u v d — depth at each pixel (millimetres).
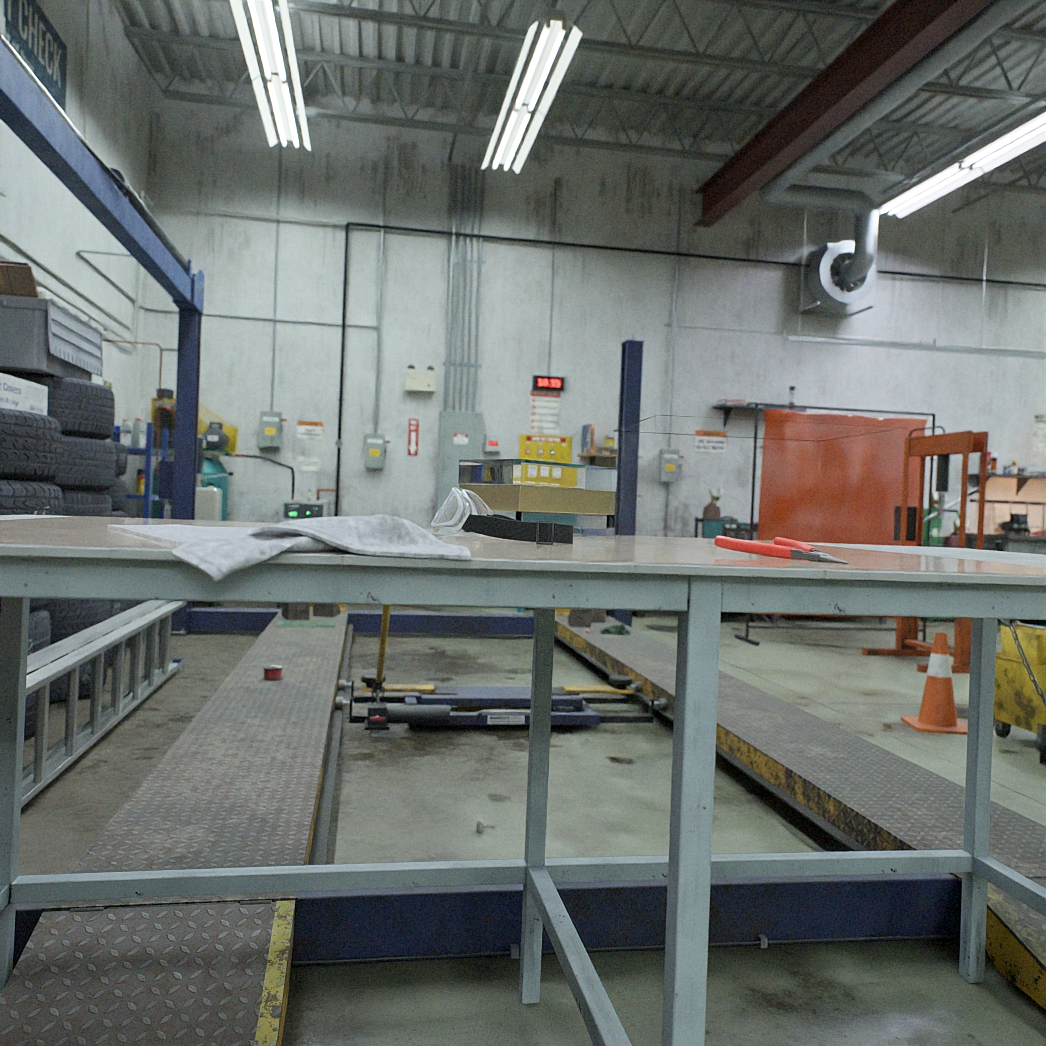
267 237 8382
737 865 1856
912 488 7210
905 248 9476
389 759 3424
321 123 8450
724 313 9151
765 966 1975
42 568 846
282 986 1602
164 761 2702
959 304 9591
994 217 9642
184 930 1712
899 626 6651
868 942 2111
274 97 6811
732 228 9151
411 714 3755
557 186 8839
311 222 8447
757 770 3122
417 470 8649
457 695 4011
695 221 9083
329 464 8508
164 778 2542
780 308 9252
